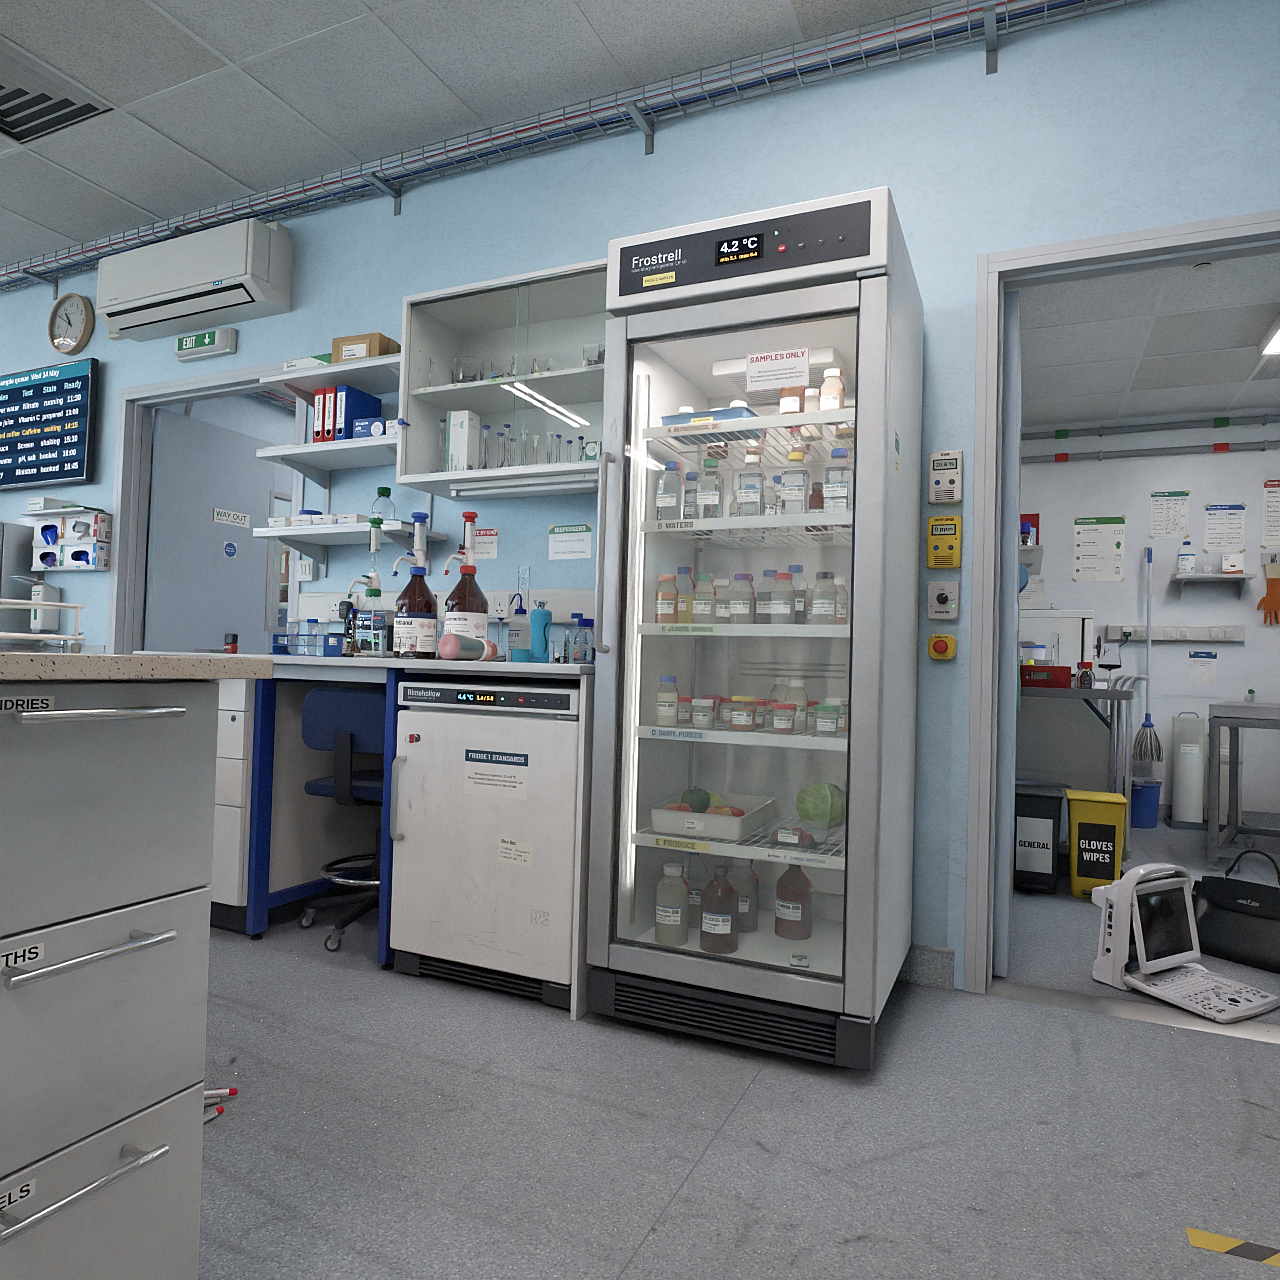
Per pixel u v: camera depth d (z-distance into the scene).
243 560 4.654
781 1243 1.345
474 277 3.255
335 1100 1.741
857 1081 1.887
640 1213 1.410
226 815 2.696
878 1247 1.341
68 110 3.168
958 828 2.475
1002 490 2.582
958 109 2.544
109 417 4.124
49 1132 0.844
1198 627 5.349
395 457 3.250
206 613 4.439
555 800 2.222
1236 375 4.739
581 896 2.181
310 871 2.938
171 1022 0.966
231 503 4.573
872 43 2.539
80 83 3.009
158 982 0.951
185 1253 0.985
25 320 4.439
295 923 2.882
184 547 4.311
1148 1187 1.515
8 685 0.806
